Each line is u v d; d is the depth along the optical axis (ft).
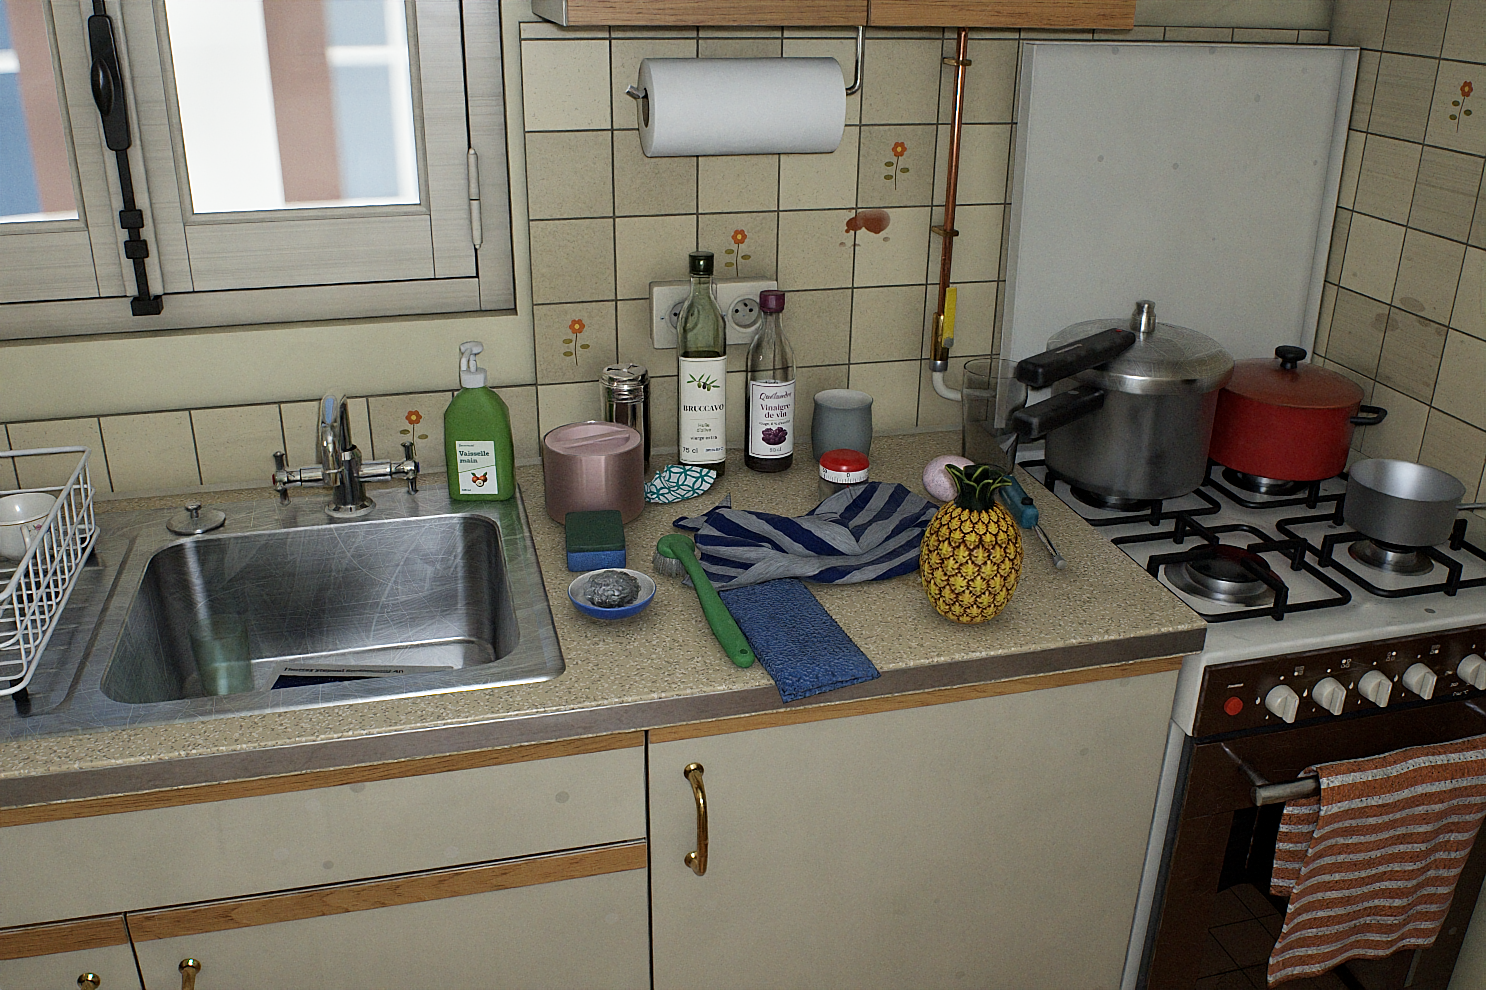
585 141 5.073
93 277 4.903
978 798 4.474
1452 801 4.572
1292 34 5.678
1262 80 5.570
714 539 4.584
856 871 4.461
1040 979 4.937
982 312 5.828
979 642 4.158
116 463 5.086
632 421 5.272
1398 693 4.663
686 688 3.876
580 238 5.222
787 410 5.379
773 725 4.102
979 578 4.107
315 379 5.206
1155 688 4.488
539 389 5.430
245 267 5.039
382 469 4.993
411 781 3.854
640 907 4.275
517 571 4.566
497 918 4.140
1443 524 4.841
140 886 3.756
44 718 3.637
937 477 5.114
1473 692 4.847
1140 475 5.214
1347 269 5.776
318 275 5.126
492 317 5.296
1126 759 4.587
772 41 5.108
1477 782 4.578
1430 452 5.379
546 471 4.906
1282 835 4.673
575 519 4.755
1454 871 4.735
